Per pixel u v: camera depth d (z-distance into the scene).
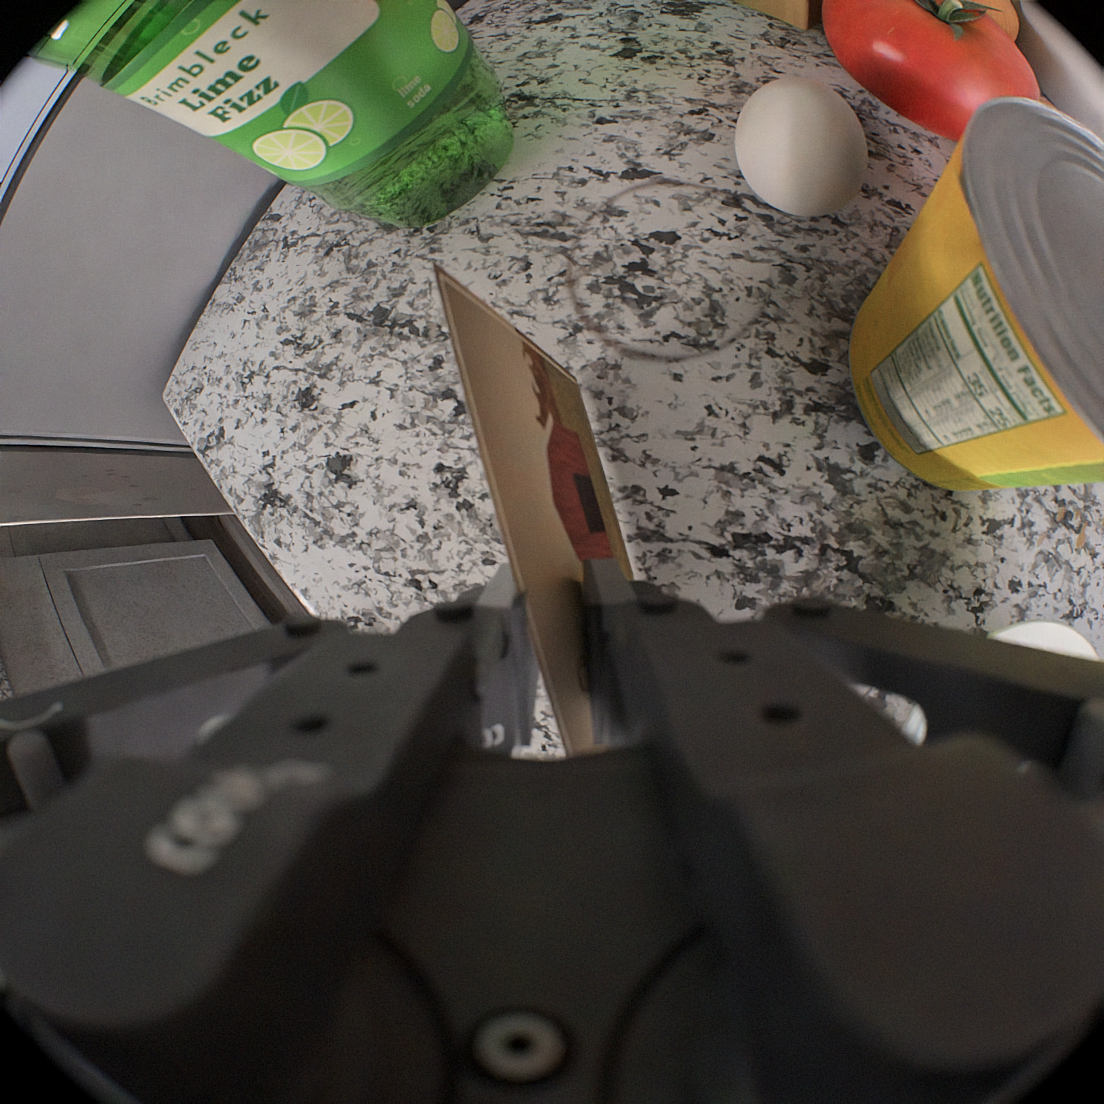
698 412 0.162
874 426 0.141
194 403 0.230
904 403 0.111
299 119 0.098
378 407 0.195
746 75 0.142
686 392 0.163
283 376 0.209
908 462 0.136
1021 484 0.093
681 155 0.155
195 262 0.211
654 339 0.164
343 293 0.198
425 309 0.187
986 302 0.057
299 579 0.212
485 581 0.186
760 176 0.122
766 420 0.156
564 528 0.112
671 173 0.157
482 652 0.053
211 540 1.315
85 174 0.115
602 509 0.152
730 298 0.156
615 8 0.153
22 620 0.642
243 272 0.217
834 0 0.089
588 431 0.165
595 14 0.156
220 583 1.233
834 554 0.153
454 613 0.064
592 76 0.160
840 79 0.131
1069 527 0.124
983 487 0.115
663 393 0.165
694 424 0.163
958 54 0.072
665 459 0.166
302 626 0.058
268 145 0.106
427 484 0.191
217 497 0.361
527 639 0.081
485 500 0.184
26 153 0.075
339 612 0.207
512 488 0.090
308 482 0.207
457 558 0.189
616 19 0.153
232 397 0.220
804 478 0.154
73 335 0.172
